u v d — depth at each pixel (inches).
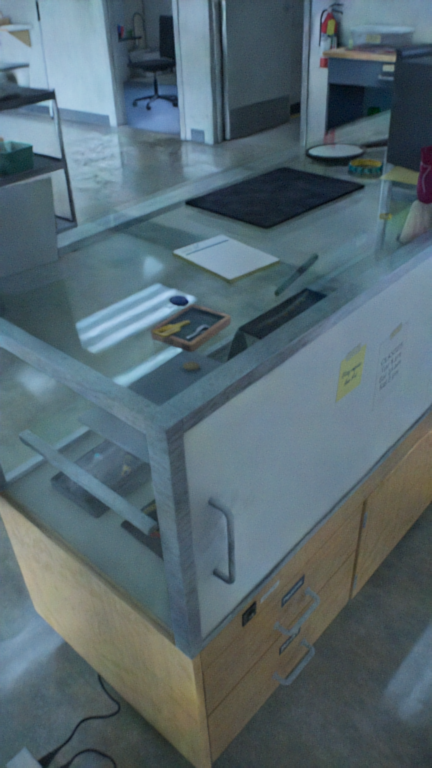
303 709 51.13
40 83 258.09
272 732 49.67
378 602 59.38
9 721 51.19
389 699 51.45
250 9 194.97
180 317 30.87
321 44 160.73
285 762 47.68
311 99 175.73
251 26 198.14
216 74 196.55
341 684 52.77
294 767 47.34
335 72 146.06
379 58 136.42
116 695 52.81
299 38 229.15
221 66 197.53
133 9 337.25
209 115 203.48
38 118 259.51
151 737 49.74
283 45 213.10
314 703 51.50
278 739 49.18
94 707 51.99
